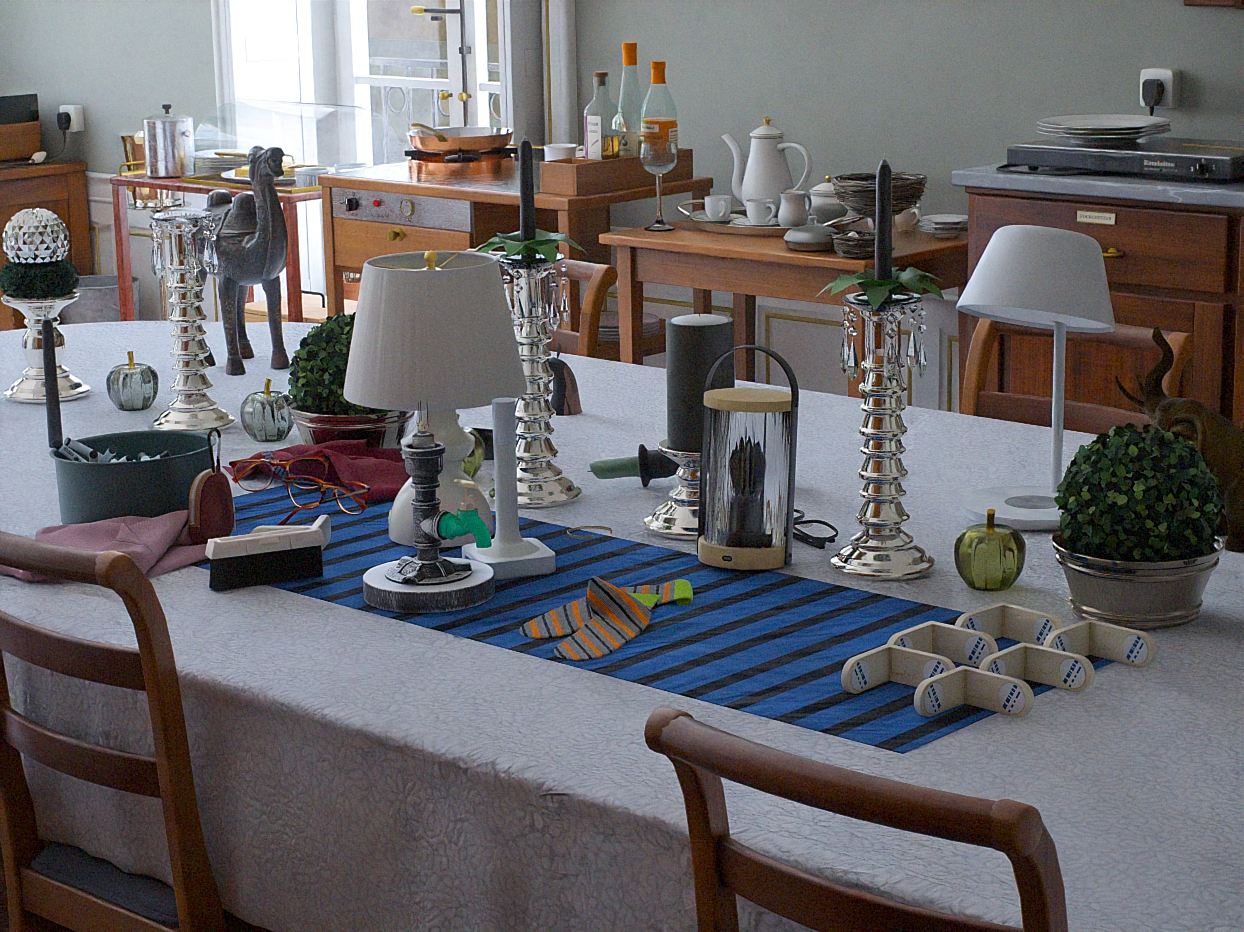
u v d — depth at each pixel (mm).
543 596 2886
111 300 7690
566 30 6470
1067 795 2235
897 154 5870
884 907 1933
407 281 3013
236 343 4236
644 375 4147
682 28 6244
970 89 5700
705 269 5527
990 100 5669
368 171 6363
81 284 7885
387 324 3025
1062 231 3091
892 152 5879
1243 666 2586
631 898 2244
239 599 2901
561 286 5821
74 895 2830
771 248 5395
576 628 2750
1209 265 4728
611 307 6577
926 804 1830
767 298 6200
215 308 7701
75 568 2547
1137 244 4825
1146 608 2704
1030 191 4963
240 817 2627
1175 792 2237
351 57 7516
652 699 2519
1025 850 1801
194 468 3224
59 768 2742
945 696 2460
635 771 2308
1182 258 4765
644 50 6342
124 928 2773
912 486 3375
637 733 2414
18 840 2890
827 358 6118
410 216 6135
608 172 5867
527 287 3270
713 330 3090
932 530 3147
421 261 3170
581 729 2427
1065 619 2762
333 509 3308
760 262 5417
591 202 5807
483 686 2565
